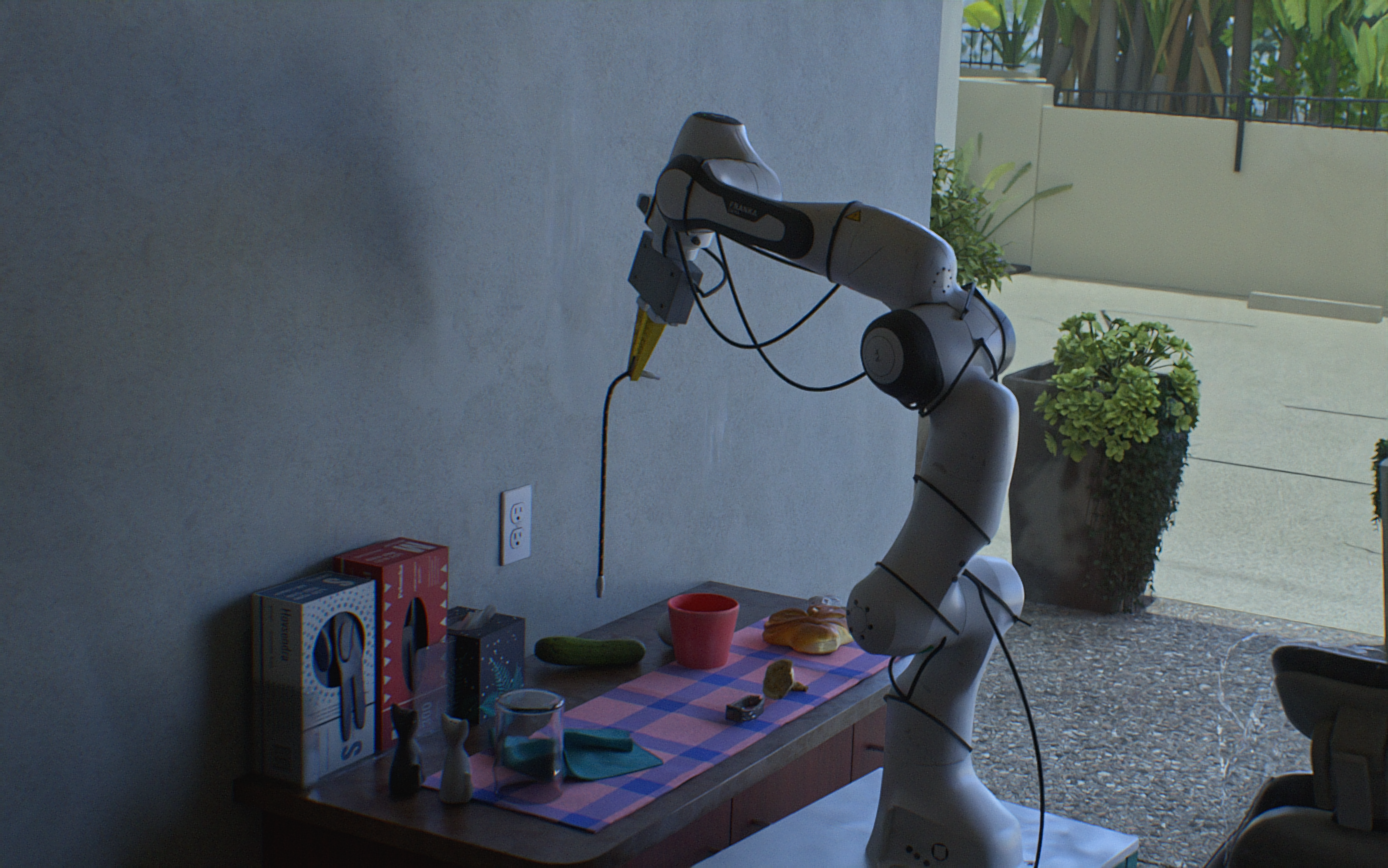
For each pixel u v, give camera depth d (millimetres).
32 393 2182
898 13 3962
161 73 2285
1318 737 2001
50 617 2246
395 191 2682
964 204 6600
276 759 2548
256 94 2425
